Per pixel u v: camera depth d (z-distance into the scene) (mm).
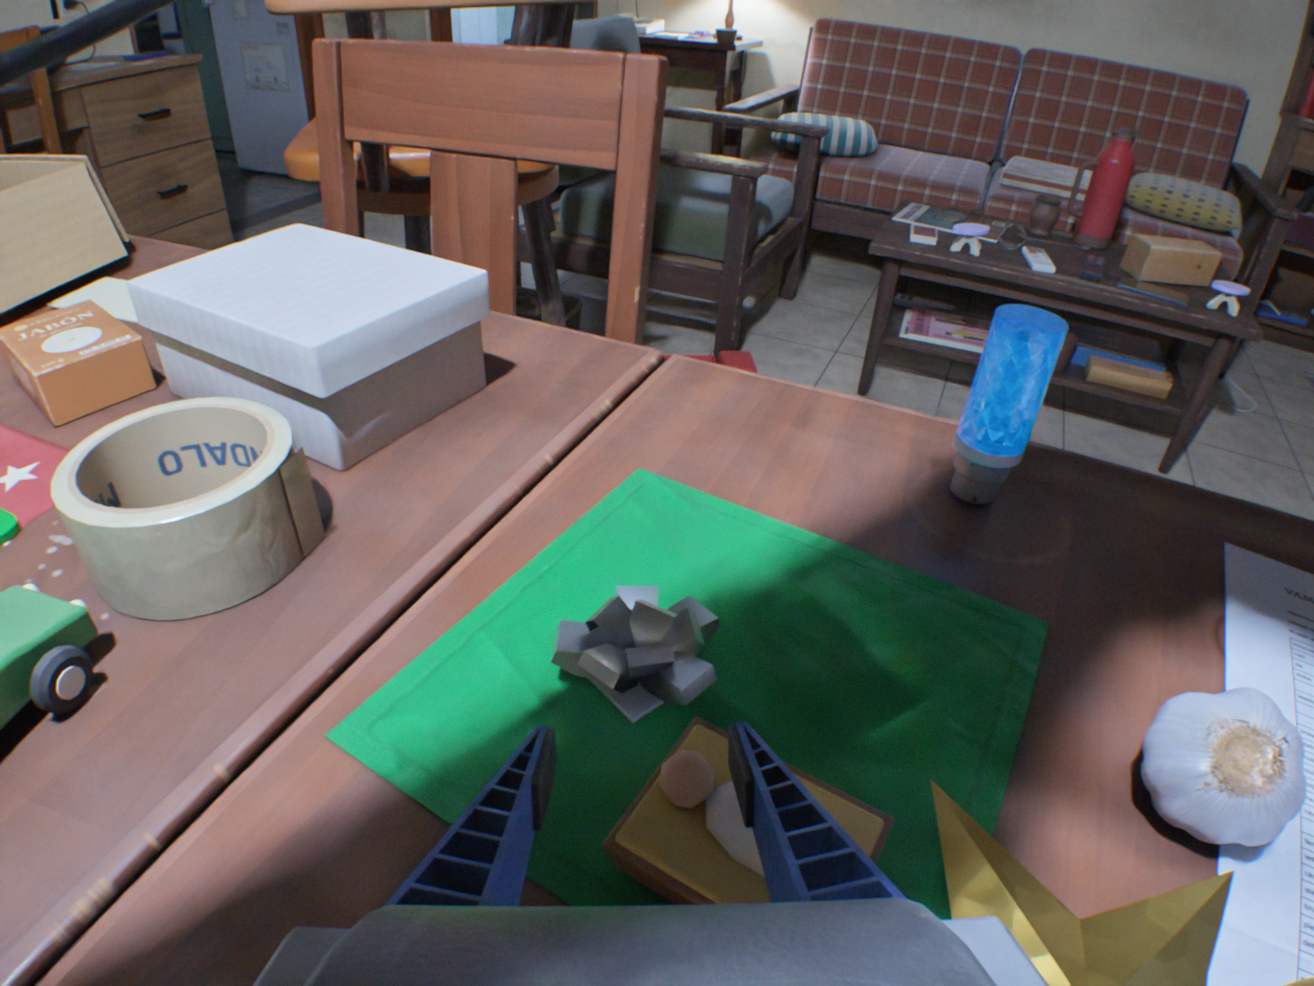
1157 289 1668
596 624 273
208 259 420
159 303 384
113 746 245
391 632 293
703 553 336
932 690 278
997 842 217
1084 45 2592
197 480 350
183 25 3689
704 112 2411
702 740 226
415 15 3571
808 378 2161
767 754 177
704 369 483
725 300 2032
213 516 276
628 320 737
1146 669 290
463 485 372
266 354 352
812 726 264
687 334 2372
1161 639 303
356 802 235
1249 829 207
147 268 605
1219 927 191
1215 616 315
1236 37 2345
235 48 3404
